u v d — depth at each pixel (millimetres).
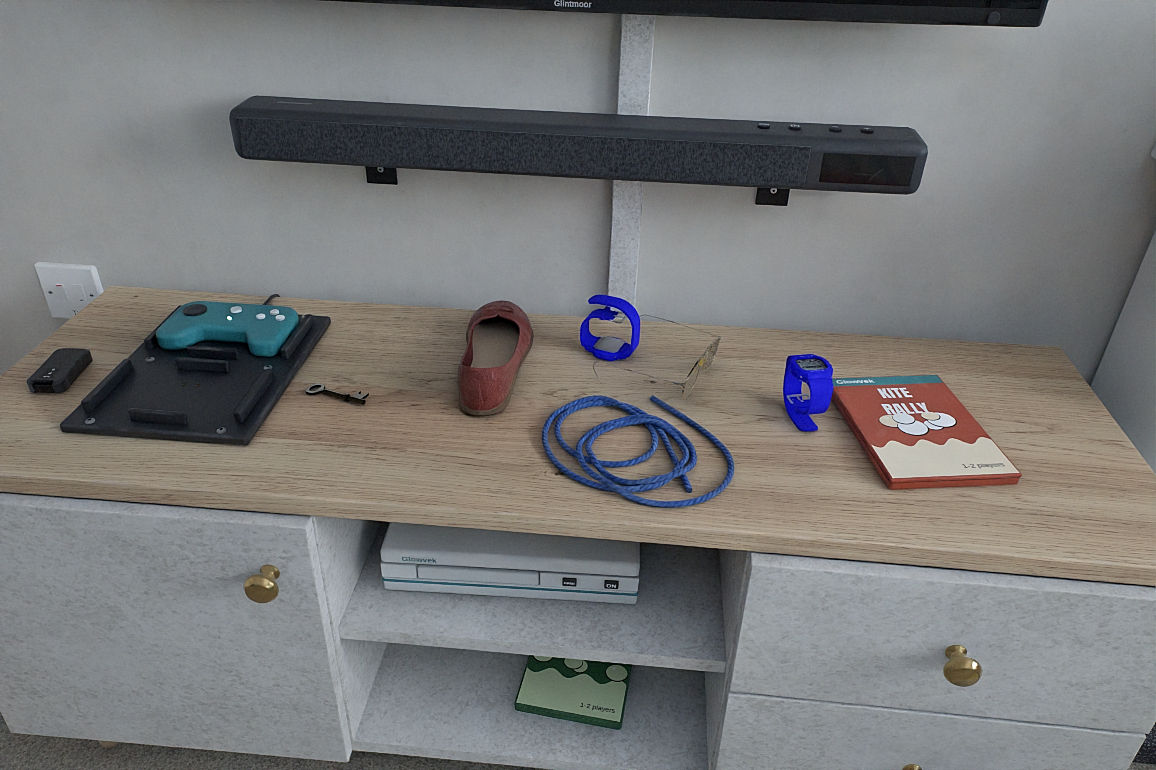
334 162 1050
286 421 961
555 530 848
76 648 990
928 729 930
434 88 1084
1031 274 1140
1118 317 1161
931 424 958
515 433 951
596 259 1186
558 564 979
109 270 1267
